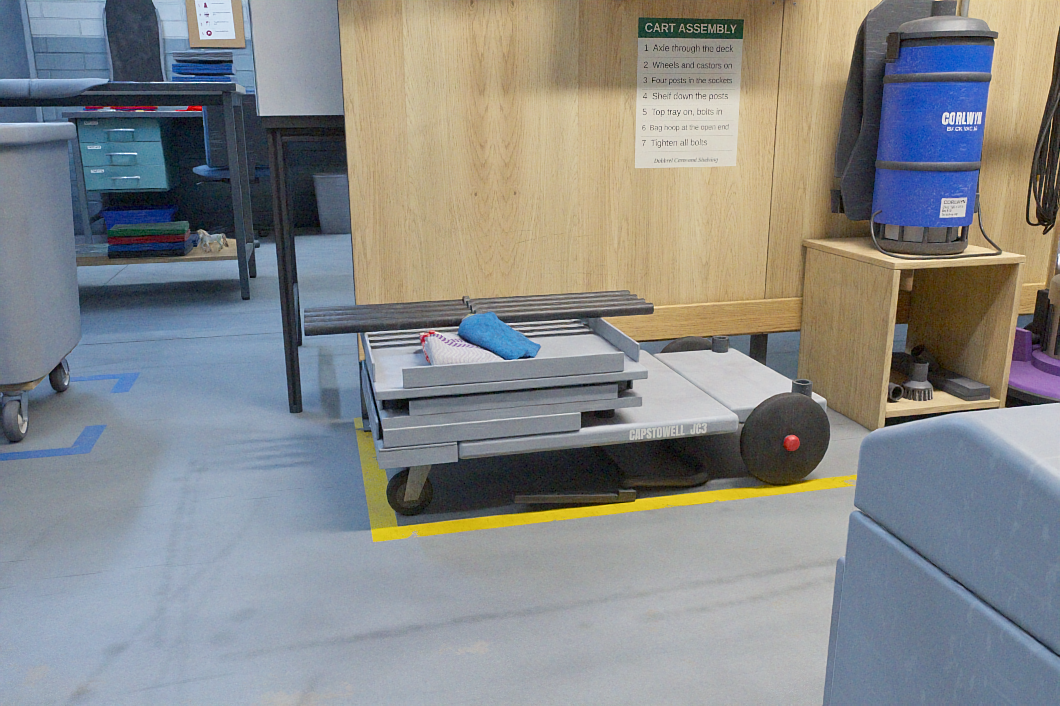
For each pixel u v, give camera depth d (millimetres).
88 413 2308
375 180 2078
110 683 1210
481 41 2056
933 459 203
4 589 1452
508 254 2201
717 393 1890
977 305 2238
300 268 4461
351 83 2011
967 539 194
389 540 1610
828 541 1595
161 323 3302
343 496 1797
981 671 192
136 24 5473
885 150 2119
